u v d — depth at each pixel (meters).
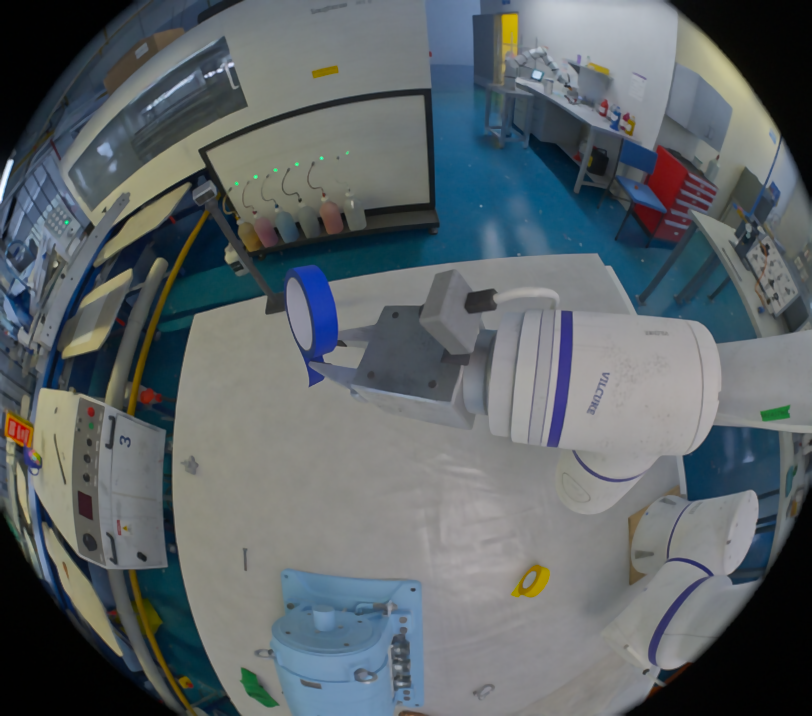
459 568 0.409
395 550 0.439
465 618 0.348
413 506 0.479
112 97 0.418
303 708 0.103
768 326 0.436
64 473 0.330
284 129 1.141
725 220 1.506
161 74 0.518
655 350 0.119
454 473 0.502
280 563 0.427
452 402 0.184
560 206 2.039
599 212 2.003
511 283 0.692
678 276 1.615
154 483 0.685
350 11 0.567
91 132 0.507
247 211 1.598
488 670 0.259
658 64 0.587
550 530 0.419
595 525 0.401
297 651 0.179
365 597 0.381
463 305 0.159
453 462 0.512
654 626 0.091
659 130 1.108
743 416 0.098
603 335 0.141
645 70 0.786
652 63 0.642
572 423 0.144
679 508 0.288
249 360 0.657
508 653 0.280
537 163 2.423
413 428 0.551
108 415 0.545
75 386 0.823
